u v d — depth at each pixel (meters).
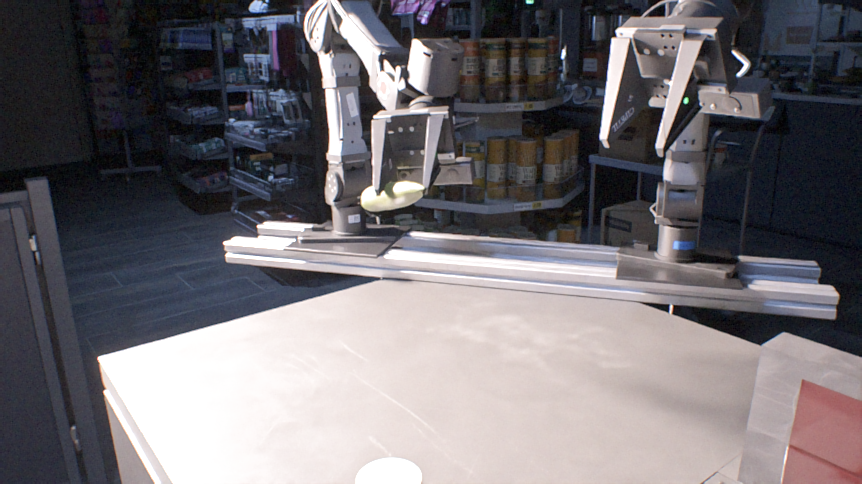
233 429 0.737
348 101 1.175
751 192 4.310
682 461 0.667
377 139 0.841
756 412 0.613
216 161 5.365
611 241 3.299
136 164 7.362
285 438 0.719
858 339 2.924
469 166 0.902
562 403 0.777
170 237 4.634
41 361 1.740
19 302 1.676
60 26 7.181
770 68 4.569
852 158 3.782
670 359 0.875
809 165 3.983
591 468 0.660
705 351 0.894
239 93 5.289
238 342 0.948
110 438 2.305
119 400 0.833
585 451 0.687
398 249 1.296
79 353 1.842
